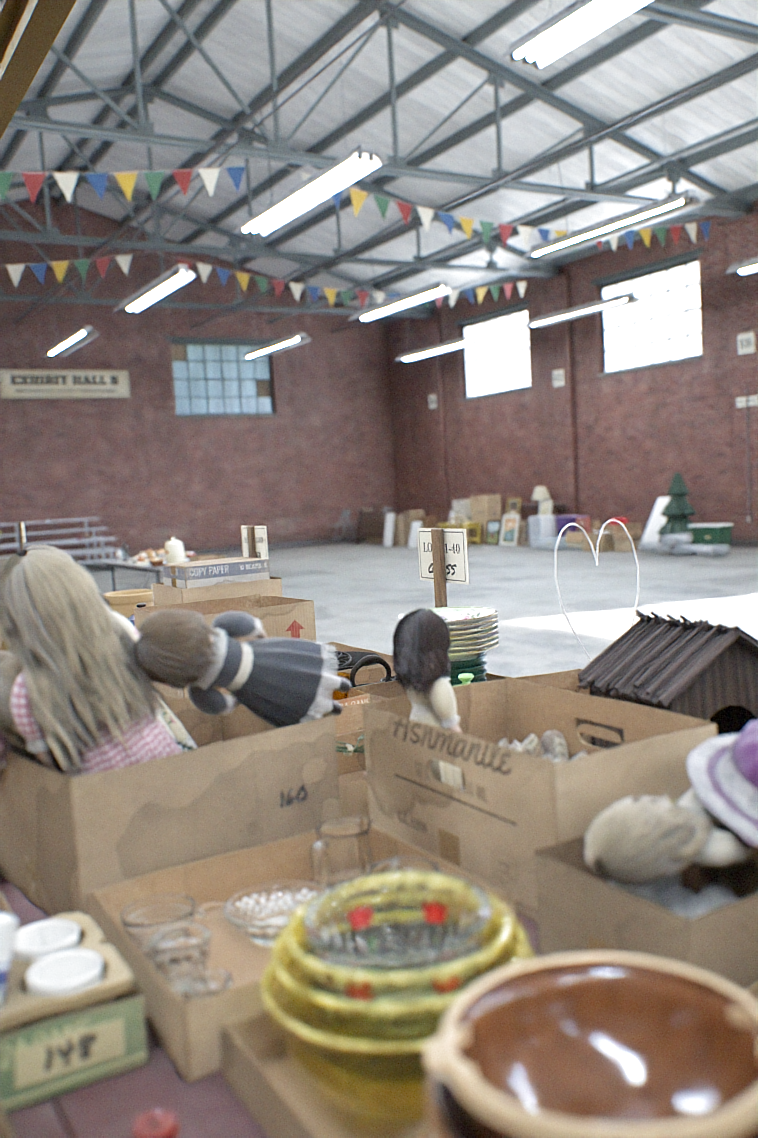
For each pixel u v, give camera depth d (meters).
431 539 2.582
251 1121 0.860
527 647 7.750
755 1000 0.928
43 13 2.401
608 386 18.055
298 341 17.586
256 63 13.899
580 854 1.151
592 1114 0.660
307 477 23.467
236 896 1.302
